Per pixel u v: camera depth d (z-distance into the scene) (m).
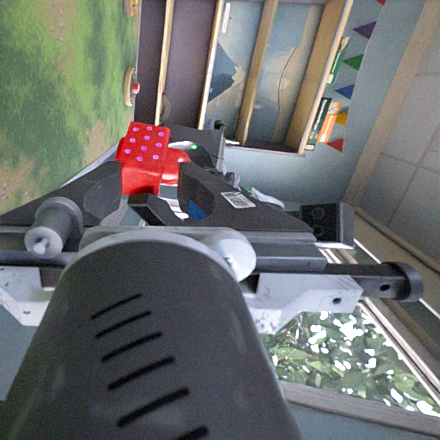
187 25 2.057
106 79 0.516
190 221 0.237
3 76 0.230
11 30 0.232
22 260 0.086
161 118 2.163
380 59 1.932
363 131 2.124
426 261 1.434
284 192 2.419
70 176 0.407
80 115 0.413
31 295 0.073
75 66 0.370
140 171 0.178
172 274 0.051
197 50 2.108
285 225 0.094
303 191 2.385
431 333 1.133
